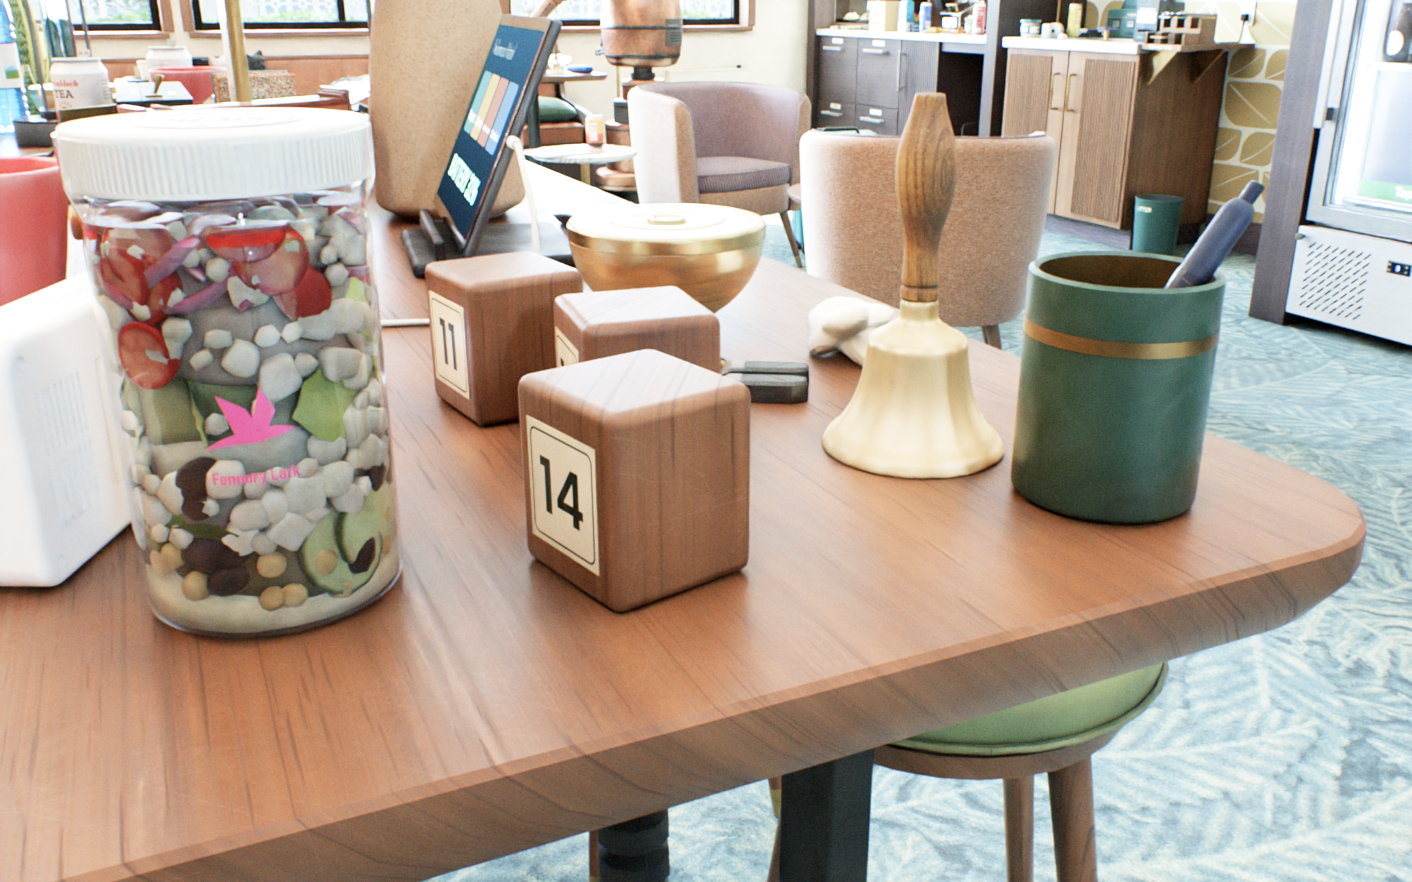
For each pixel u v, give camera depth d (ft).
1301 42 13.044
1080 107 18.008
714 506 1.356
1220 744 6.073
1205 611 1.411
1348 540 1.510
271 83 4.984
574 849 5.324
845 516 1.574
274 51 20.747
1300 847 5.337
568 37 22.837
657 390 1.322
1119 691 2.783
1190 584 1.395
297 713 1.141
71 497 1.396
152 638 1.274
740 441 1.354
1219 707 6.390
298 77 20.553
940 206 1.669
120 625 1.301
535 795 1.083
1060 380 1.515
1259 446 10.104
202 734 1.108
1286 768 5.884
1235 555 1.464
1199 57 17.189
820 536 1.516
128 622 1.307
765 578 1.406
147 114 1.280
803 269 16.675
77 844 0.964
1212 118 17.775
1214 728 6.206
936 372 1.705
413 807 1.032
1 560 1.341
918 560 1.451
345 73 20.886
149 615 1.322
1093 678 1.426
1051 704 2.706
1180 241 18.322
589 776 1.102
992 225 10.391
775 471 1.723
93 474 1.442
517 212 3.798
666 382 1.349
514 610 1.333
